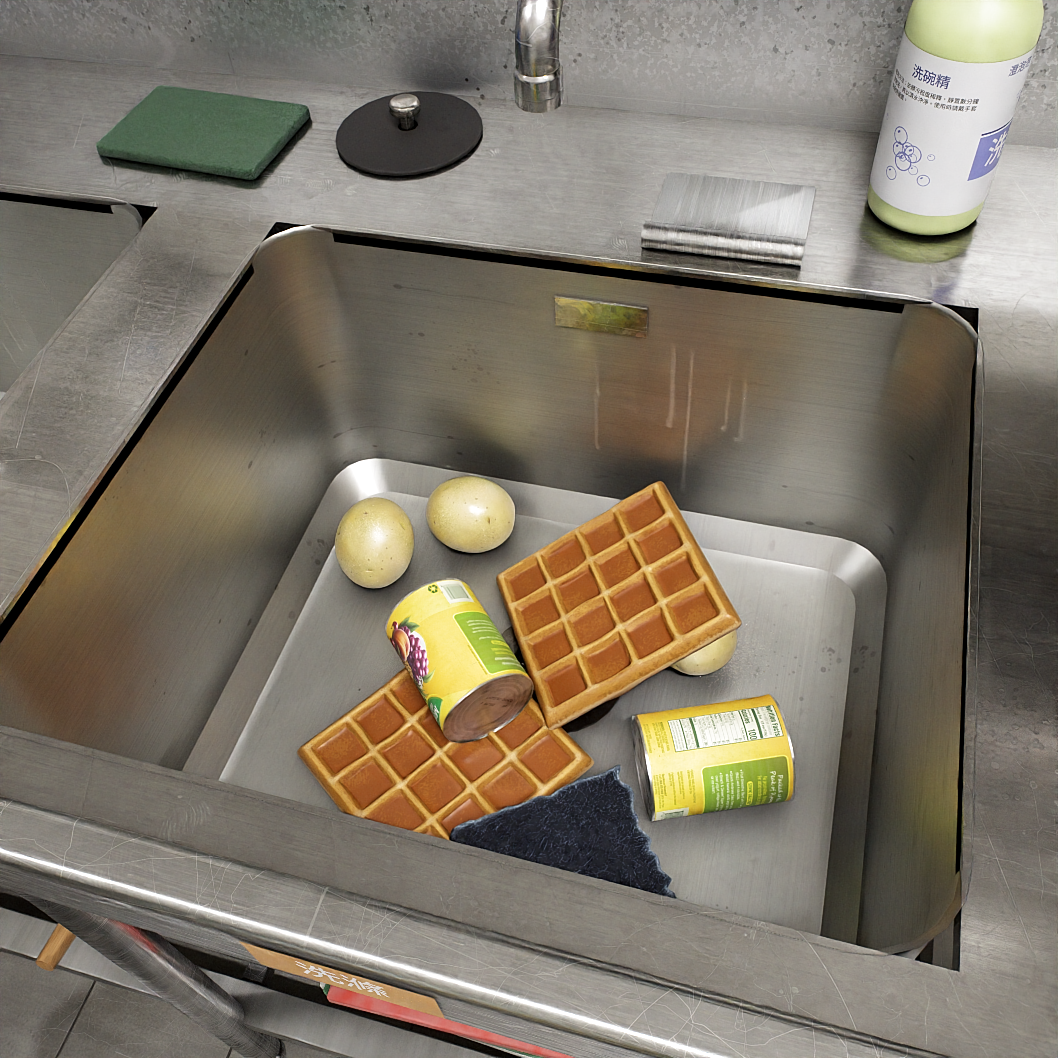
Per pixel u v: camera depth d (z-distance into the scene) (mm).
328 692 835
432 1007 437
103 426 642
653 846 740
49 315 930
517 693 762
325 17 838
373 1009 1009
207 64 905
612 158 788
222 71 906
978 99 621
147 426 655
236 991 1070
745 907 709
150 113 856
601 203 753
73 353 687
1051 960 416
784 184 751
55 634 604
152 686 716
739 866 727
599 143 801
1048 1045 397
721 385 770
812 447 795
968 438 610
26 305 927
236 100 860
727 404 784
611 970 412
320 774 775
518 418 863
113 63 932
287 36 861
